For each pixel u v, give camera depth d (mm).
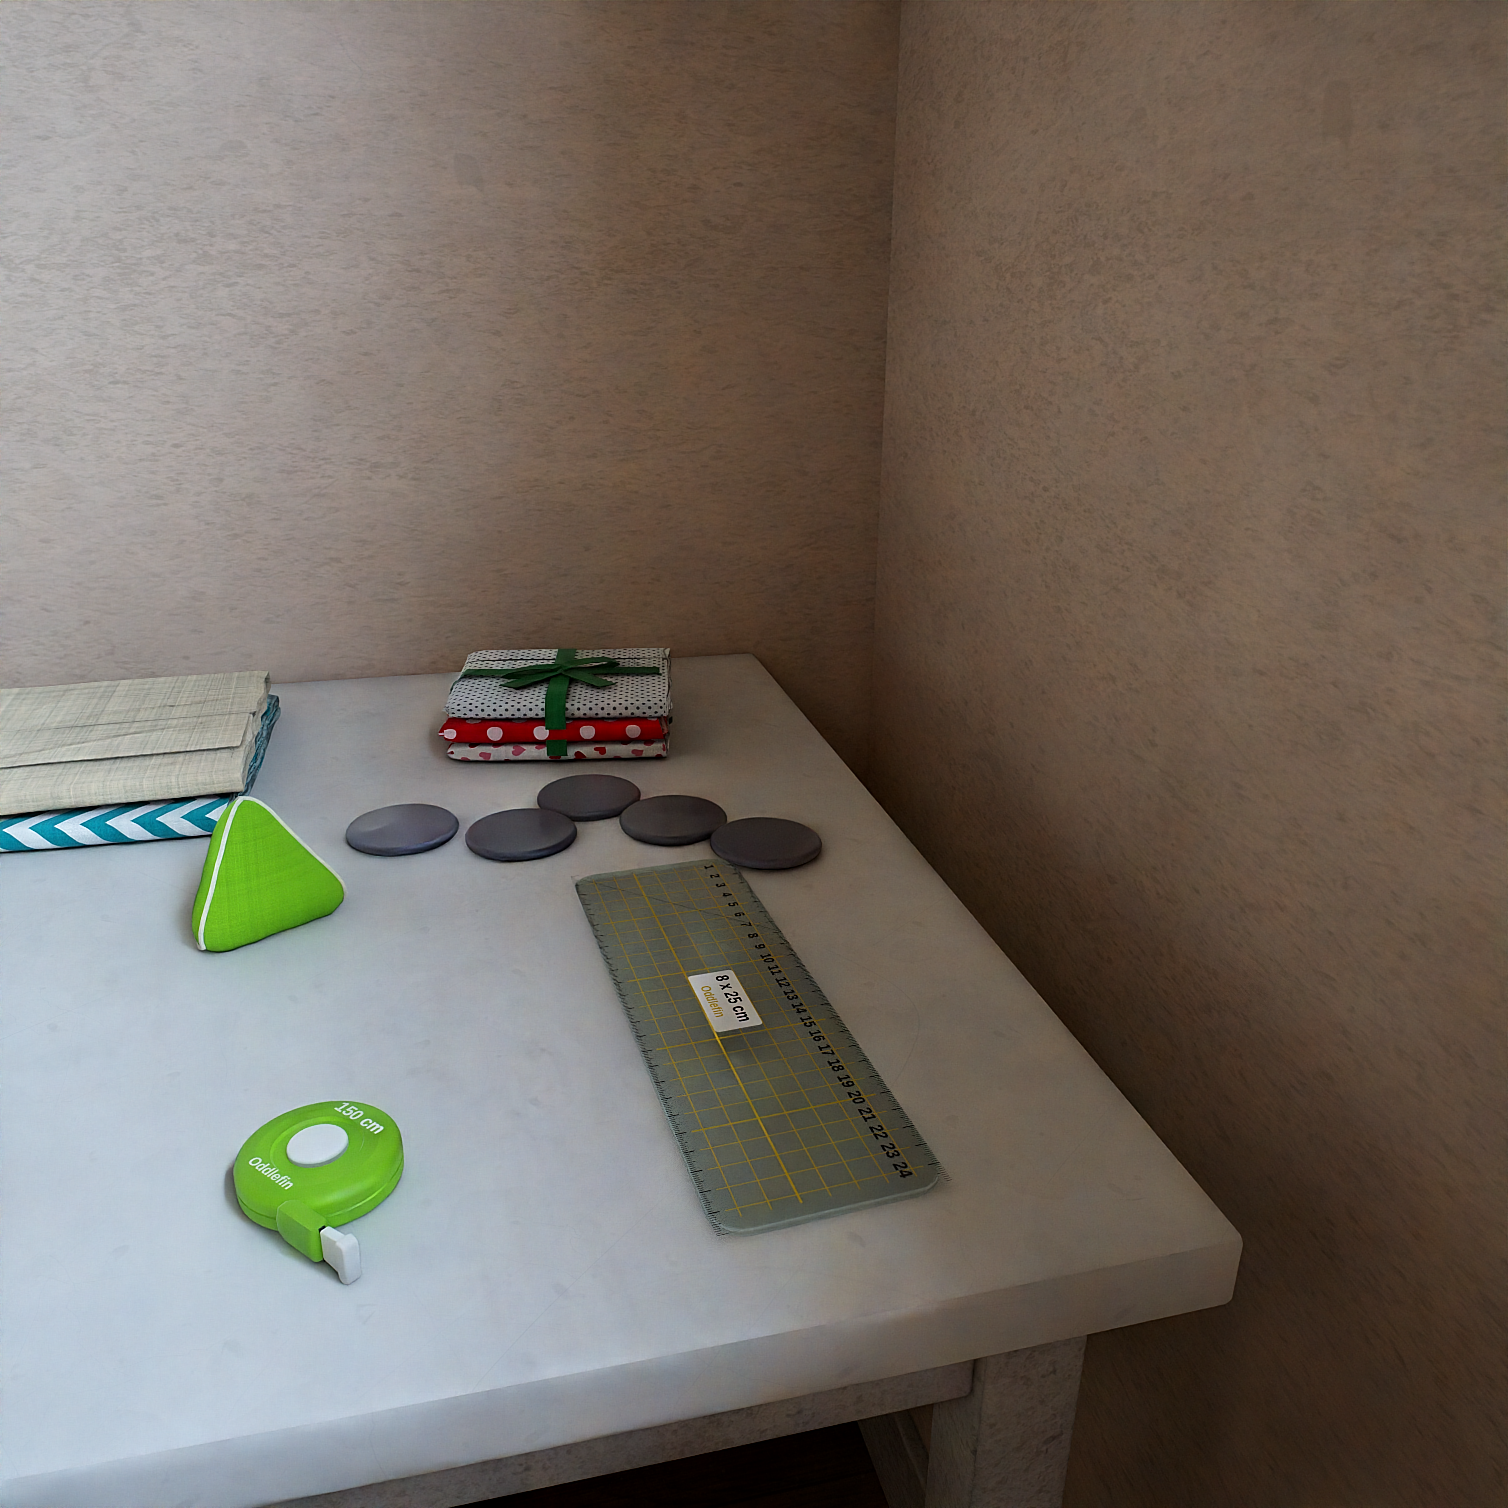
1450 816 419
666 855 627
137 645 848
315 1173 385
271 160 766
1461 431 401
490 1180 403
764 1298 358
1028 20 657
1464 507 402
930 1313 359
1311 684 483
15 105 722
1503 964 402
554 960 531
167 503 821
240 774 640
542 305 836
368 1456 325
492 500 874
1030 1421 433
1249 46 486
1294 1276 522
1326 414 462
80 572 822
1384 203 425
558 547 897
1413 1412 458
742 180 839
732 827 643
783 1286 362
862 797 698
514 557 892
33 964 522
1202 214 525
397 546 868
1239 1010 547
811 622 967
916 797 921
